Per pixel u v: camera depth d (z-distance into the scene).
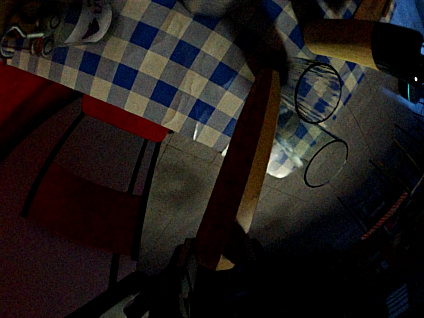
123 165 0.596
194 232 1.753
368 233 1.324
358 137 1.346
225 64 0.201
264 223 1.892
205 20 0.162
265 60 0.203
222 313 1.536
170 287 0.064
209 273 1.960
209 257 0.091
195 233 1.773
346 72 0.220
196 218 1.600
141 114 0.222
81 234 0.293
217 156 1.203
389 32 0.059
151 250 1.909
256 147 0.071
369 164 1.692
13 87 0.219
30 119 0.386
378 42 0.076
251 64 0.205
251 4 0.153
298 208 1.852
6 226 0.159
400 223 2.243
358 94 1.047
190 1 0.107
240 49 0.191
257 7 0.156
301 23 0.170
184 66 0.194
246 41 0.185
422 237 2.215
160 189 1.302
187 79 0.205
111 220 0.357
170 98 0.217
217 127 0.255
